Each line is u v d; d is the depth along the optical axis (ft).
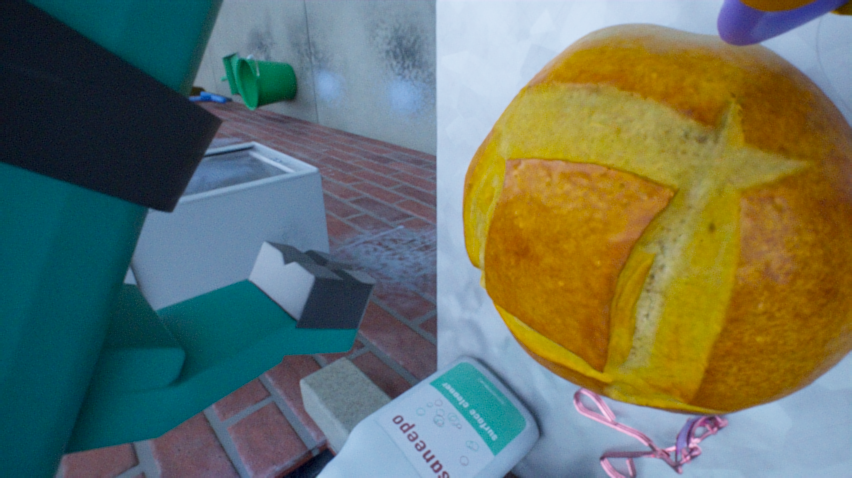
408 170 4.833
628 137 0.513
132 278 1.582
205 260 1.763
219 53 10.157
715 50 0.502
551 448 1.227
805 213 0.444
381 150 5.677
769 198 0.448
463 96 1.092
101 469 1.514
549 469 1.260
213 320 0.231
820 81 0.591
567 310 0.604
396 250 3.062
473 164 0.752
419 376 1.915
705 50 0.505
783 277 0.456
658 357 0.564
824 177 0.445
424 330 2.232
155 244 1.617
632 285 0.528
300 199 1.969
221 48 9.964
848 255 0.451
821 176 0.445
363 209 3.784
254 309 0.241
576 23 0.821
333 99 6.871
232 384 0.213
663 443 0.945
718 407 0.574
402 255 2.971
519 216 0.620
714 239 0.477
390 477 1.007
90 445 0.170
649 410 0.948
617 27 0.591
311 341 0.246
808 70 0.596
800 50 0.597
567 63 0.591
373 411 1.551
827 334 0.474
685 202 0.486
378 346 2.112
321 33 6.580
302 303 0.235
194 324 0.227
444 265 1.356
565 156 0.564
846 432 0.685
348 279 0.265
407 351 2.068
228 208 1.761
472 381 1.255
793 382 0.517
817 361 0.495
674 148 0.485
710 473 0.882
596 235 0.535
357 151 5.664
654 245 0.507
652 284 0.529
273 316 0.236
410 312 2.369
